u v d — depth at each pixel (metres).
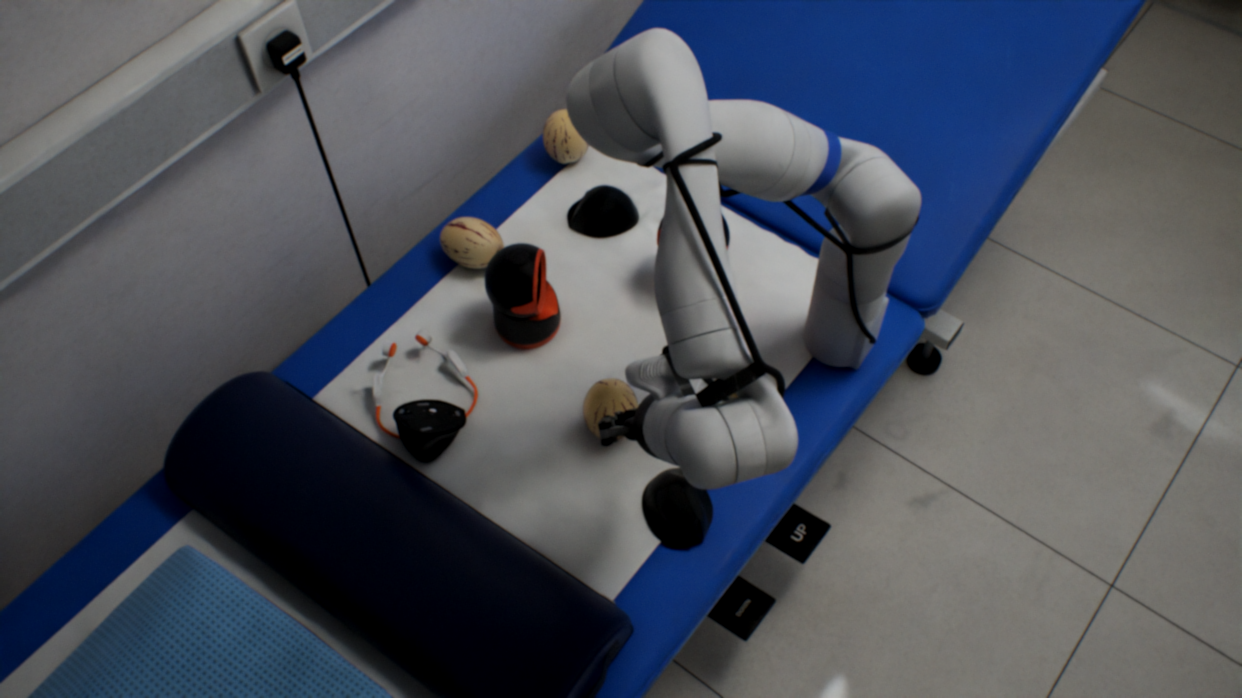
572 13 1.837
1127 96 2.689
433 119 1.683
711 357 0.914
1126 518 2.059
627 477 1.406
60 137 1.131
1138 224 2.460
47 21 1.099
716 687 1.904
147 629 1.205
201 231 1.415
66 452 1.424
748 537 1.360
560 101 1.948
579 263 1.607
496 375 1.500
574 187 1.692
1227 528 2.041
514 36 1.740
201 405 1.373
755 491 1.392
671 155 0.915
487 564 1.246
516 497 1.394
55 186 1.151
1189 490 2.087
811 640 1.946
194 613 1.210
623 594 1.320
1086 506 2.075
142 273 1.371
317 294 1.675
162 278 1.403
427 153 1.715
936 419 2.192
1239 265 2.386
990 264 2.409
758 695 1.894
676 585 1.325
